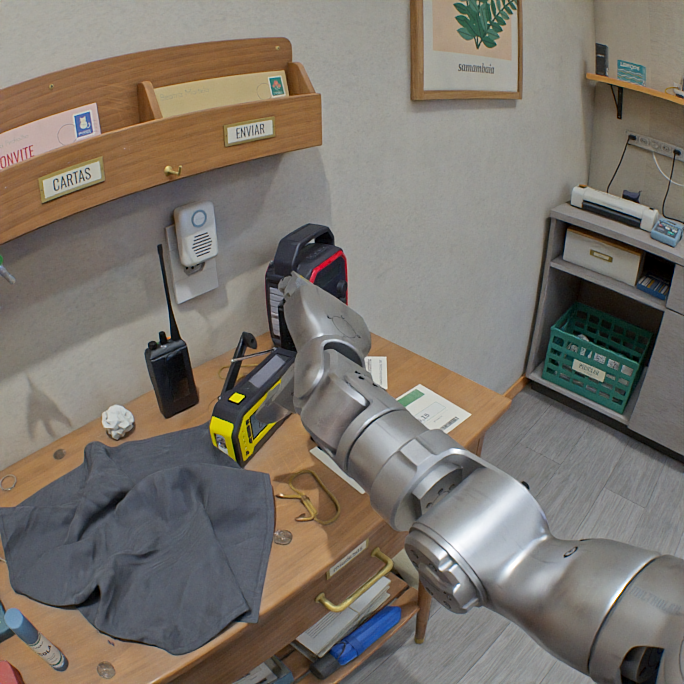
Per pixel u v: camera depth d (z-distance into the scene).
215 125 0.595
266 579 0.486
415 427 0.321
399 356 0.835
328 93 0.799
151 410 0.720
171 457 0.636
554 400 1.994
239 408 0.599
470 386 0.763
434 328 1.343
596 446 1.746
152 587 0.460
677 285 1.366
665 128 1.537
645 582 0.159
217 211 0.741
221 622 0.424
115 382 0.712
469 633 1.161
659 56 1.391
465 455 0.292
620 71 1.415
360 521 0.555
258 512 0.539
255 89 0.674
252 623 0.438
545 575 0.209
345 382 0.353
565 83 1.462
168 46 0.561
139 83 0.540
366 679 1.059
